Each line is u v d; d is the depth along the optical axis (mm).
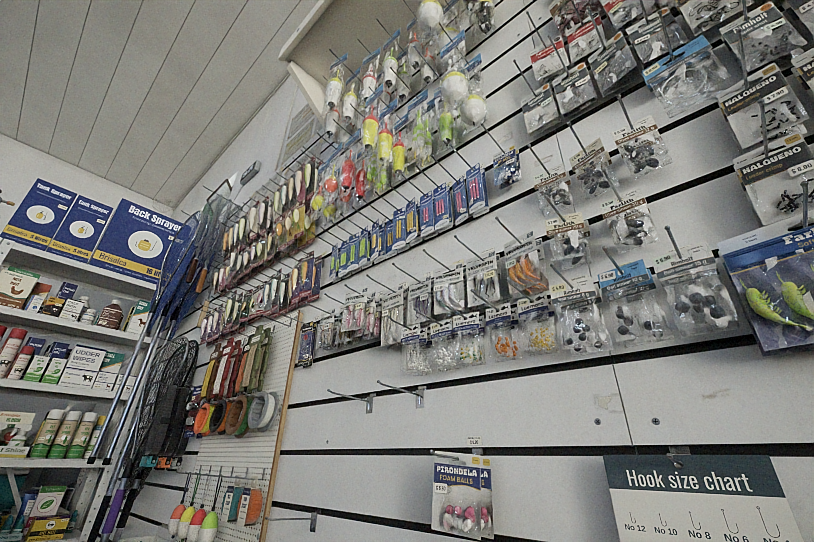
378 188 1015
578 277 557
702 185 488
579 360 513
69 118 2782
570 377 513
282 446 922
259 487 894
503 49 896
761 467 346
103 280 2086
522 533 483
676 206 500
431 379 678
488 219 727
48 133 2916
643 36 599
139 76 2465
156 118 2767
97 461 1720
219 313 1465
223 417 1068
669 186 516
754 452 376
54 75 2470
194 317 1836
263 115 2524
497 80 868
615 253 533
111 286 2157
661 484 389
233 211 1940
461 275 678
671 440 414
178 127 2838
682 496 375
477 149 827
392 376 749
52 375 1709
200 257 2197
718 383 405
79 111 2724
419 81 1130
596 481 448
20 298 1714
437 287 690
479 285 647
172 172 3291
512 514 500
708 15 522
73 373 1766
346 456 756
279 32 2195
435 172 903
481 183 734
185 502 1132
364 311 786
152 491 1389
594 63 654
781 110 428
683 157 517
